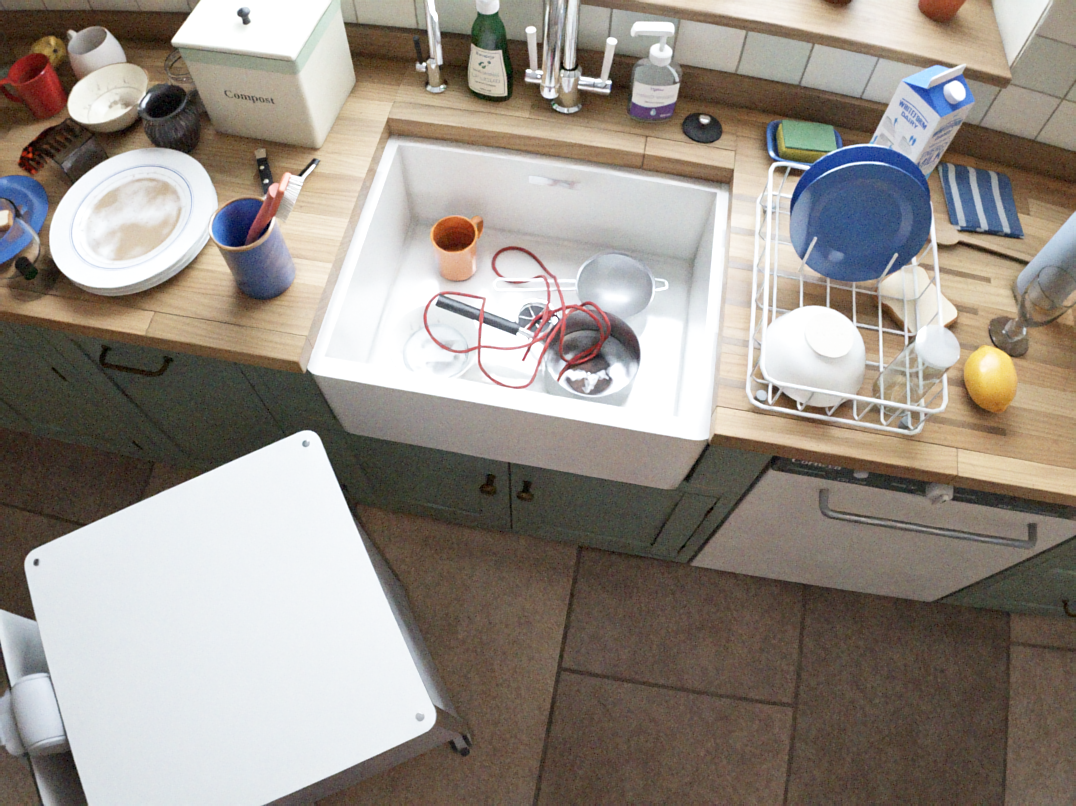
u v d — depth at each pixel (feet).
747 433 3.437
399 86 4.315
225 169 4.059
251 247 3.333
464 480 5.045
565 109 4.207
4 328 4.163
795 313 3.450
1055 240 3.382
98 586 3.231
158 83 3.940
